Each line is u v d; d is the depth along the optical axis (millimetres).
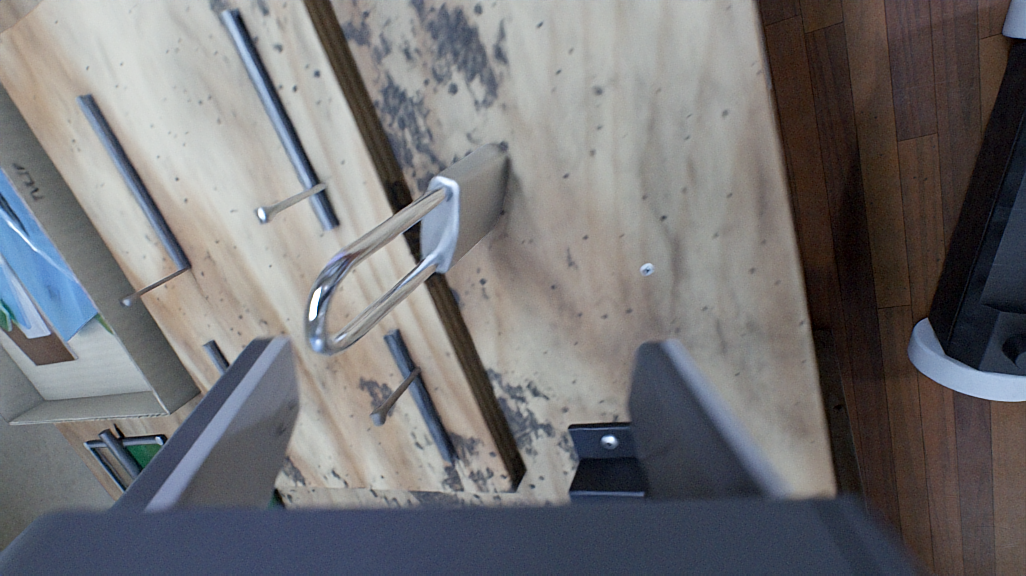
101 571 52
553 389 297
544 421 310
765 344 242
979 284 828
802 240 1069
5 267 420
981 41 843
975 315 844
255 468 101
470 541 57
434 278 278
